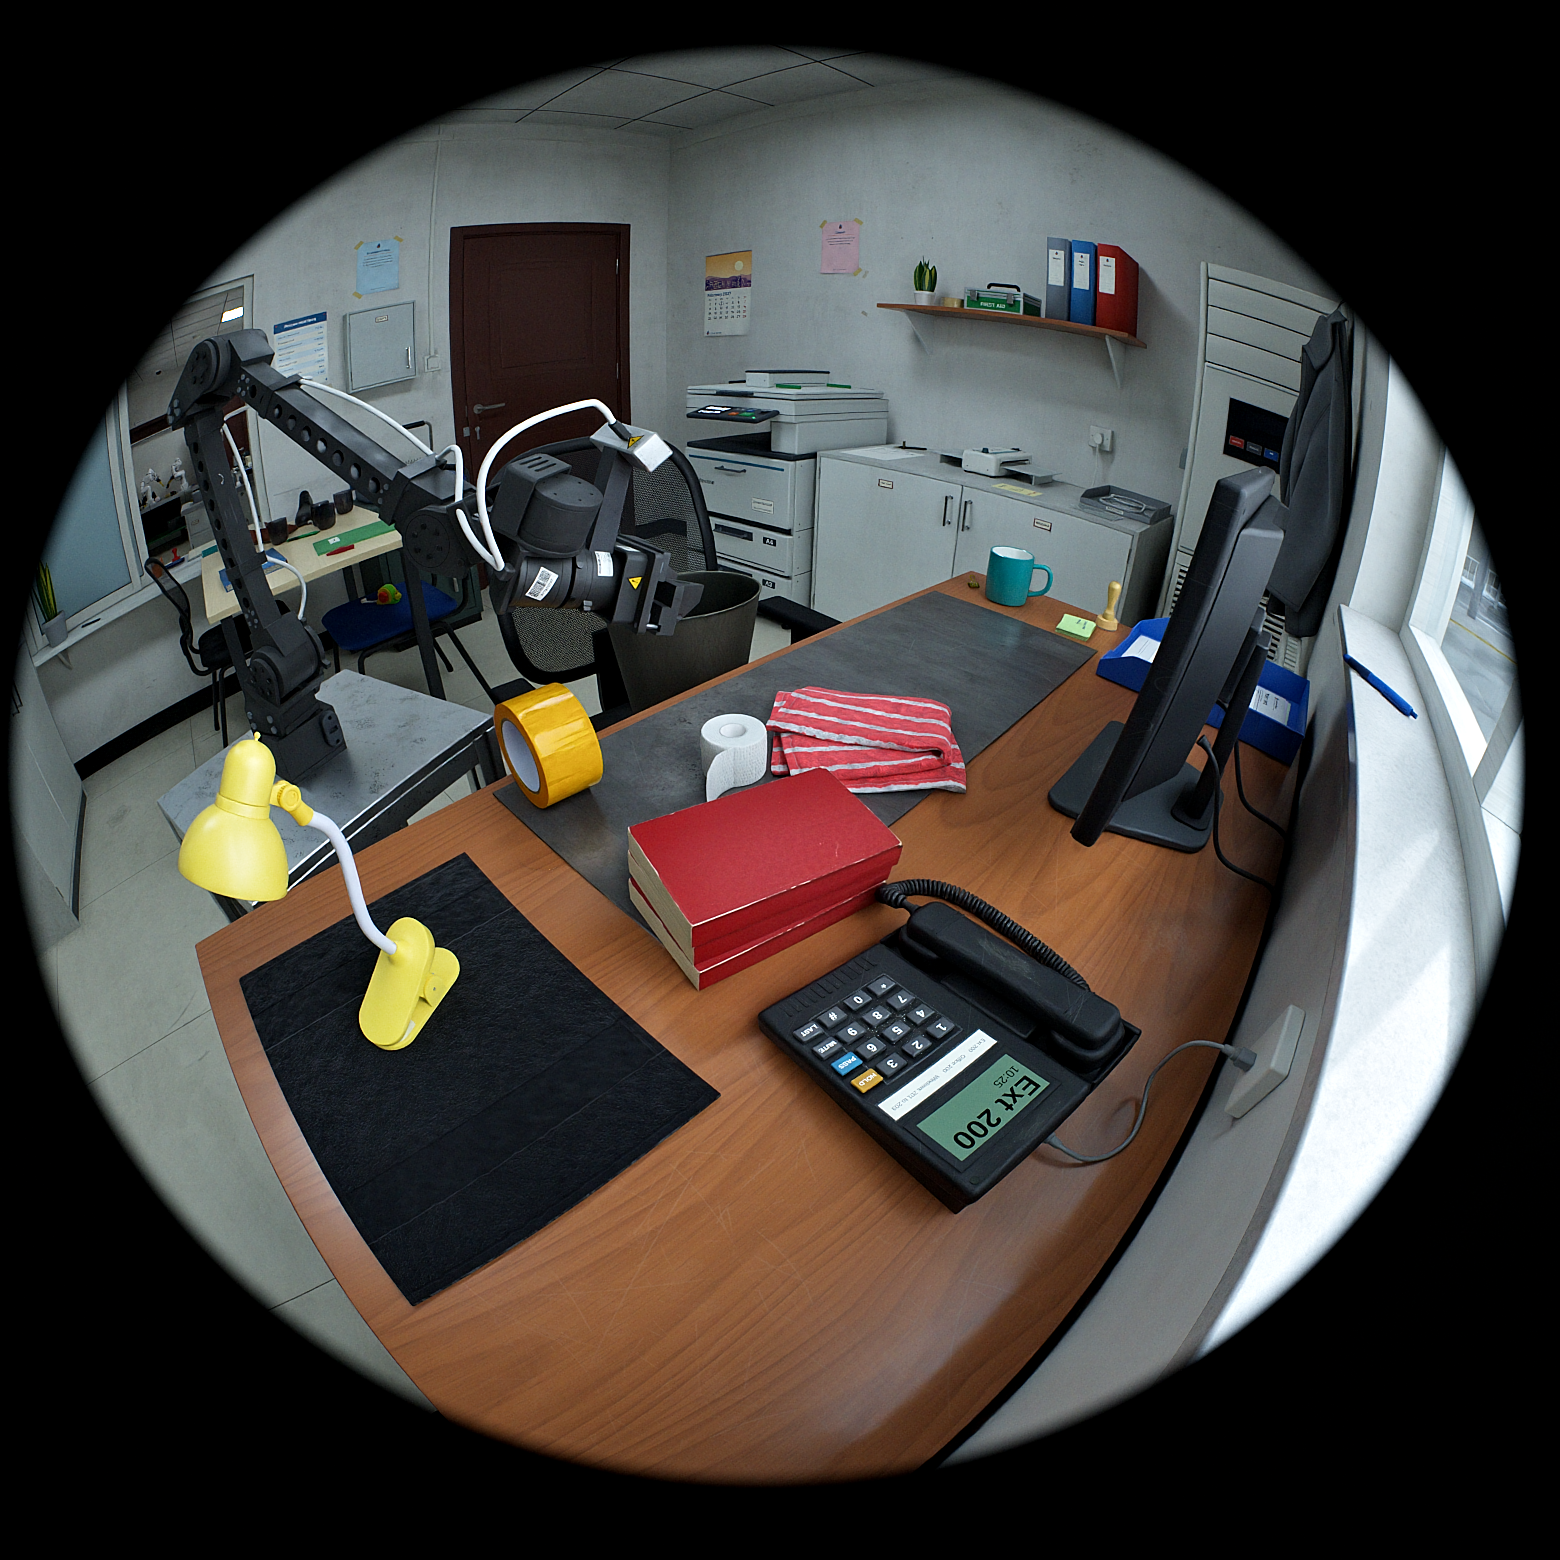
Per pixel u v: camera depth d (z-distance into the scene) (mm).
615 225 2590
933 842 636
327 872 573
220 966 456
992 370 2230
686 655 1042
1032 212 1684
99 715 1856
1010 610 1125
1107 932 535
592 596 527
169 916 1353
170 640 2064
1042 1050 401
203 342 366
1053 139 1385
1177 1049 364
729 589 1181
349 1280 258
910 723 738
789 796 559
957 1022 422
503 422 2885
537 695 623
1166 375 1759
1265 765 751
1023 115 1369
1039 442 2269
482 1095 400
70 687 1677
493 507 455
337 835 363
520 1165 359
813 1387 240
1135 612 2005
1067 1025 380
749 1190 361
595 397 3181
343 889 557
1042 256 1789
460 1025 447
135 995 1101
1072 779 697
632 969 509
